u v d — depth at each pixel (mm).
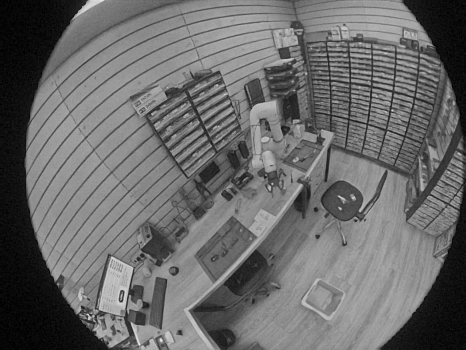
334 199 1297
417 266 661
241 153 1520
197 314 1219
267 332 940
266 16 1171
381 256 1028
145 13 543
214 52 1010
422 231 860
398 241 1010
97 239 735
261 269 1092
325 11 1138
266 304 1182
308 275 1275
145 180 972
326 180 2020
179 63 871
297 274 1327
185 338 543
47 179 385
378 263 997
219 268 914
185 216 1327
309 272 1295
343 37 1187
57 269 379
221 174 1499
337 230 1502
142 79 743
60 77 319
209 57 1002
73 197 565
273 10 1190
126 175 857
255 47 1246
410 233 964
